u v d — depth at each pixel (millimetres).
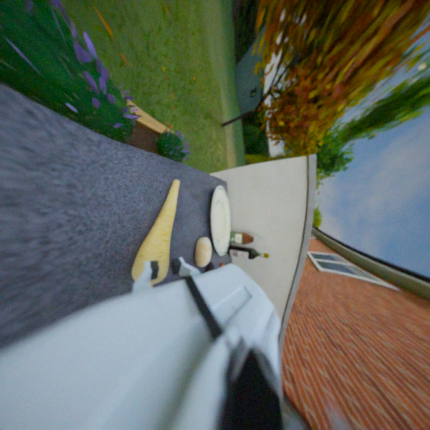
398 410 1112
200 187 321
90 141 94
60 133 82
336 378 1154
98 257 100
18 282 72
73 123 87
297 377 1130
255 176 505
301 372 1153
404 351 1384
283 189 455
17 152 71
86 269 92
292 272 515
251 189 532
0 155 69
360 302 1768
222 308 69
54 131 80
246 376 326
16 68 217
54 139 80
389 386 1184
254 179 511
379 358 1301
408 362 1325
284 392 1071
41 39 212
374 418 1063
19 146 72
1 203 68
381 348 1364
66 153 83
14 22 203
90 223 95
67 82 229
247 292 94
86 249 92
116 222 120
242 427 282
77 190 87
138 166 144
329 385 1121
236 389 311
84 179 91
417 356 1375
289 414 1019
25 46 208
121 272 121
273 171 457
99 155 100
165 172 196
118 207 122
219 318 60
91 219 96
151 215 171
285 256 519
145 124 513
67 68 225
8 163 69
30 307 75
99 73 254
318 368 1181
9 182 69
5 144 70
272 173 461
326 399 1073
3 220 68
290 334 1405
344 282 2123
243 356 52
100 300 101
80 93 239
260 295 90
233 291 88
